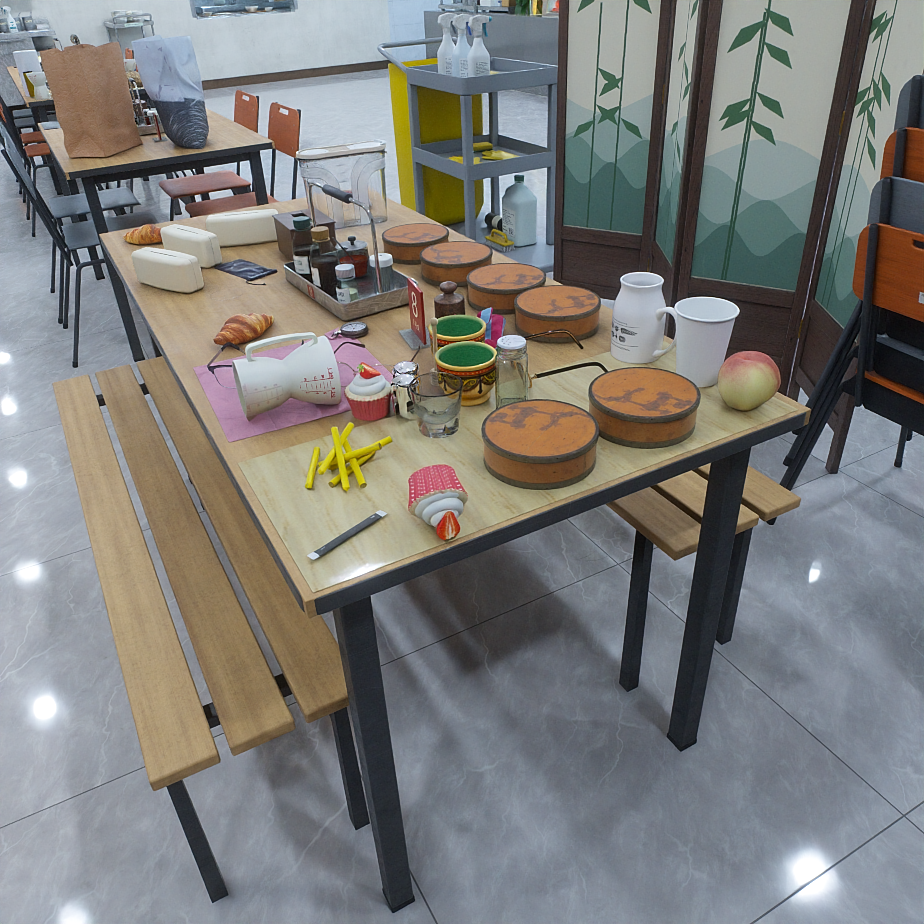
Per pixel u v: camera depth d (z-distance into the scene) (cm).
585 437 96.5
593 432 97.4
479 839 137.4
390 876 121.8
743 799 141.3
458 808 142.6
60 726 162.4
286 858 136.1
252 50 1029.3
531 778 147.1
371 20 1082.7
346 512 93.8
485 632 179.4
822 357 229.7
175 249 175.7
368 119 766.9
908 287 157.9
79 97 274.8
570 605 185.4
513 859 134.0
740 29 213.3
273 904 129.4
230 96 956.7
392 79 368.2
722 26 215.3
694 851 133.6
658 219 281.8
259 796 146.6
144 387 200.6
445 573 197.2
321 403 113.8
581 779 146.4
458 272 154.0
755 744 150.9
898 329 173.0
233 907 129.3
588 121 283.2
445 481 87.3
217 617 124.4
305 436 109.5
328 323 143.3
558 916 125.7
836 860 131.0
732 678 164.7
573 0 265.7
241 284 163.2
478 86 308.9
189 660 176.4
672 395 104.4
